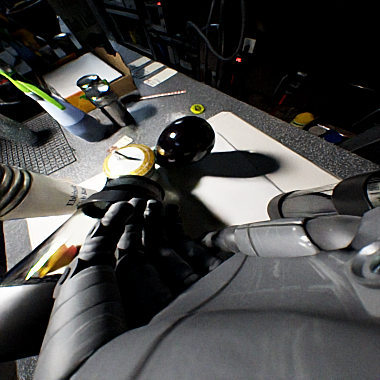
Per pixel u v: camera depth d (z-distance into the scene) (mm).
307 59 723
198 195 236
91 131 319
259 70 945
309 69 746
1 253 1250
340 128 1151
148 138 326
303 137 253
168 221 82
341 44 605
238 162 248
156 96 384
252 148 255
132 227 60
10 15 652
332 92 744
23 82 202
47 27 710
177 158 170
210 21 852
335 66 666
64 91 409
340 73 671
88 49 560
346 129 1137
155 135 326
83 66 461
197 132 137
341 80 690
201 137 141
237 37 897
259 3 705
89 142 360
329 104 792
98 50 482
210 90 358
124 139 330
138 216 65
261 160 242
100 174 297
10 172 132
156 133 328
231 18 845
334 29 590
